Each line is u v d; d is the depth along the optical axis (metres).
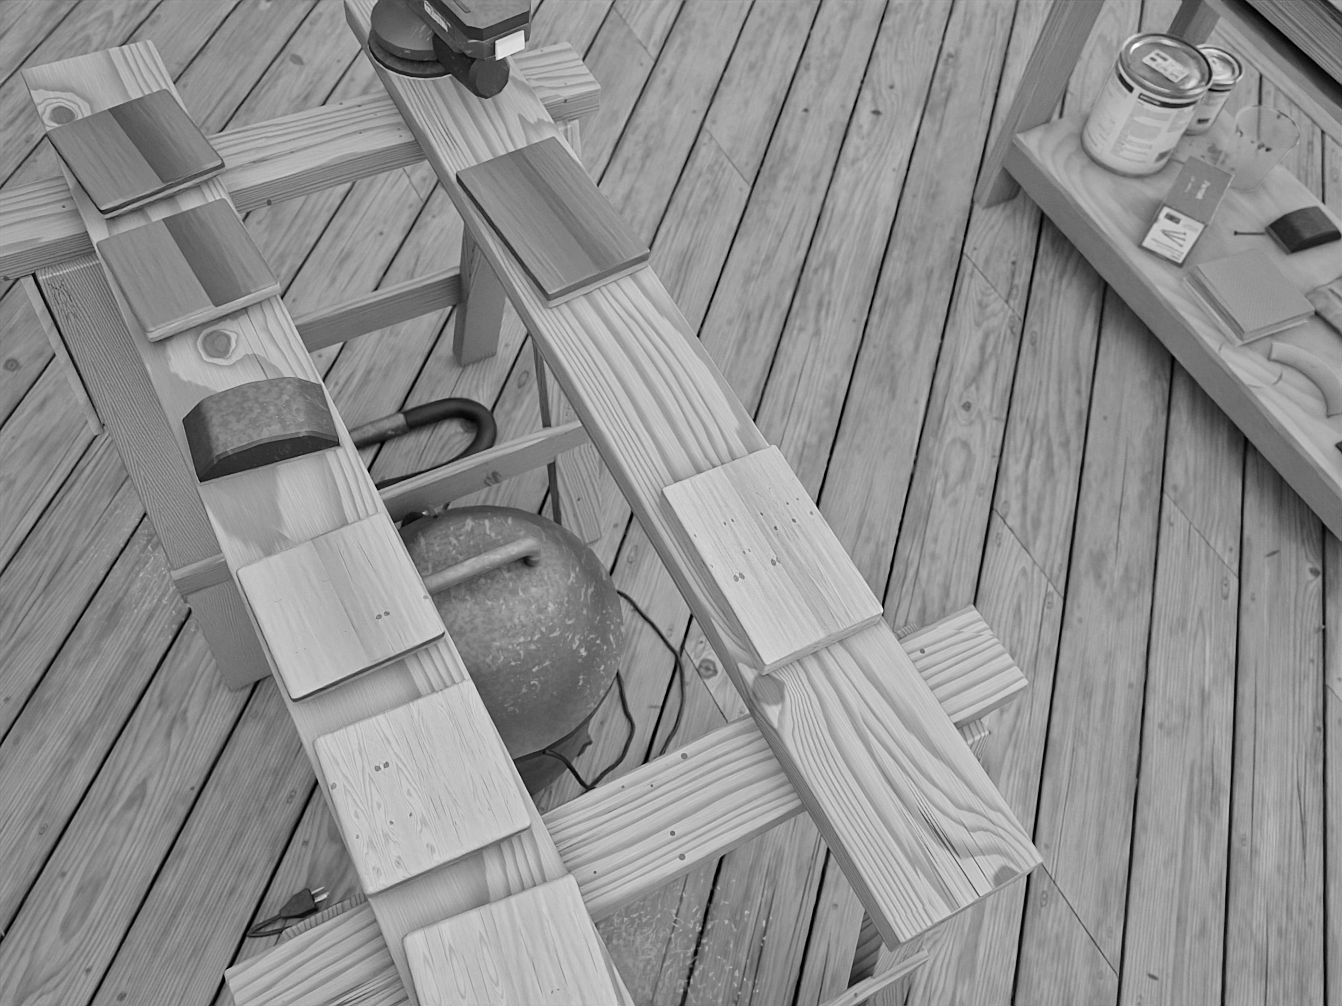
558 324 1.225
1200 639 2.036
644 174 2.471
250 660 1.781
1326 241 2.267
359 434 2.032
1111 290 2.437
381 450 2.062
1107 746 1.916
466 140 1.347
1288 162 2.701
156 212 1.247
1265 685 2.003
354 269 2.263
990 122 2.700
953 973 1.709
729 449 1.167
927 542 2.080
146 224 1.199
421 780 0.938
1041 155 2.325
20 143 2.338
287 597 1.006
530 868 0.941
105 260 1.172
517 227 1.254
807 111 2.618
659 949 1.685
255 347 1.171
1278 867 1.841
